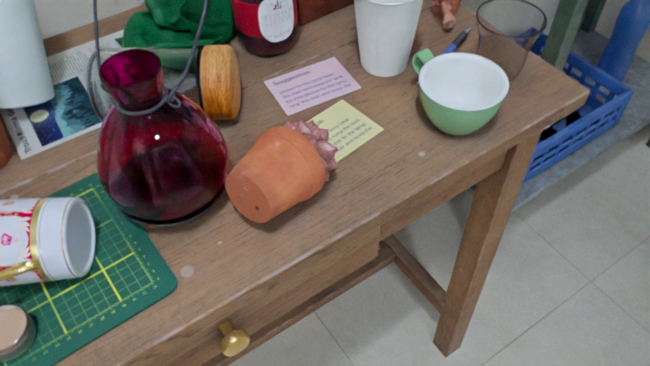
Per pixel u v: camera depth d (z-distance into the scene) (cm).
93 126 64.7
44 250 46.2
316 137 54.3
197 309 49.6
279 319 114.5
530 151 75.9
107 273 51.6
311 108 66.2
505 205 83.8
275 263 52.5
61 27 78.4
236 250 53.5
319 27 76.7
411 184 58.5
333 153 54.3
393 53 66.6
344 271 64.5
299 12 75.0
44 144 62.9
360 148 61.9
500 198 80.8
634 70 153.9
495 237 90.7
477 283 101.6
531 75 69.6
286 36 70.1
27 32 61.0
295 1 68.9
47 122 65.2
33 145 62.8
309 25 77.0
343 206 56.7
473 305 109.7
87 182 58.7
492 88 62.3
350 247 61.5
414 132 63.4
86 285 50.8
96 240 54.0
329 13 78.4
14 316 47.2
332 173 59.6
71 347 47.1
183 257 53.1
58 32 78.6
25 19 60.6
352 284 121.1
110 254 53.0
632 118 141.7
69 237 47.7
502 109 65.7
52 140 63.3
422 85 59.3
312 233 54.6
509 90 67.8
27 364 46.2
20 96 62.3
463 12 78.5
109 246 53.5
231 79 60.0
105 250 53.3
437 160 60.6
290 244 53.9
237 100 63.2
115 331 48.3
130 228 54.9
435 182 59.0
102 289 50.6
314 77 69.7
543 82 68.7
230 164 60.6
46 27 77.2
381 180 58.9
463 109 56.9
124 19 78.5
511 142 63.8
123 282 51.0
